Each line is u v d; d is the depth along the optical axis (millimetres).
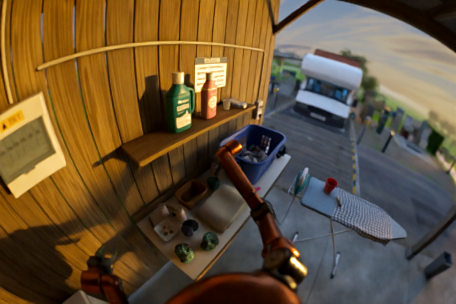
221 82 1097
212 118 963
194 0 609
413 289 880
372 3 710
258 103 1646
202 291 269
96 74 441
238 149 808
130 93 608
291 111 5741
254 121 1841
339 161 3331
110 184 670
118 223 771
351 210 1118
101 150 581
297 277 347
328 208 1139
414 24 555
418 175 3154
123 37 458
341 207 1146
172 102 688
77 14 255
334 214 1088
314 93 5519
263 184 1297
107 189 661
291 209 2194
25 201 280
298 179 1329
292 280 333
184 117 774
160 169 944
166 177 1014
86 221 578
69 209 485
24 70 184
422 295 728
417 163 3786
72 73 356
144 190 885
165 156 943
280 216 2088
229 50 1019
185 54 757
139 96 653
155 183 947
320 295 1202
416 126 5358
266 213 707
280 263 362
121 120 621
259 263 1545
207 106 900
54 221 414
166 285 1229
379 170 3183
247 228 1911
